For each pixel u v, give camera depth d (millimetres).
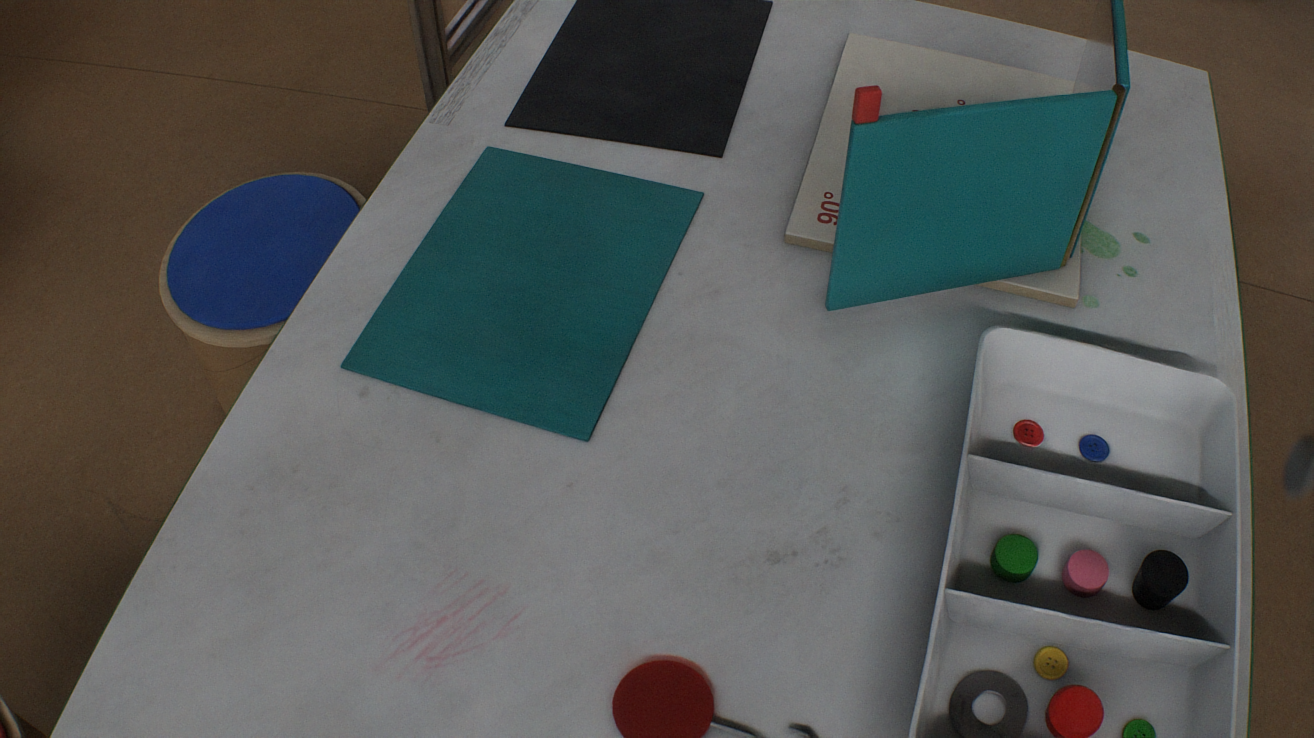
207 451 716
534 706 603
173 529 673
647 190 882
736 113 951
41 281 1593
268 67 1959
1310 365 1477
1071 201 750
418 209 873
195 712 588
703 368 766
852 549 672
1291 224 1683
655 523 685
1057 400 741
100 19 2130
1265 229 1673
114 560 1263
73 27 2118
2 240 1662
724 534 679
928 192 707
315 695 602
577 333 783
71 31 2108
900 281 773
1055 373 739
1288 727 1106
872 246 736
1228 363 767
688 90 970
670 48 1014
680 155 915
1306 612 1207
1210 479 679
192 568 654
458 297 806
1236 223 1680
